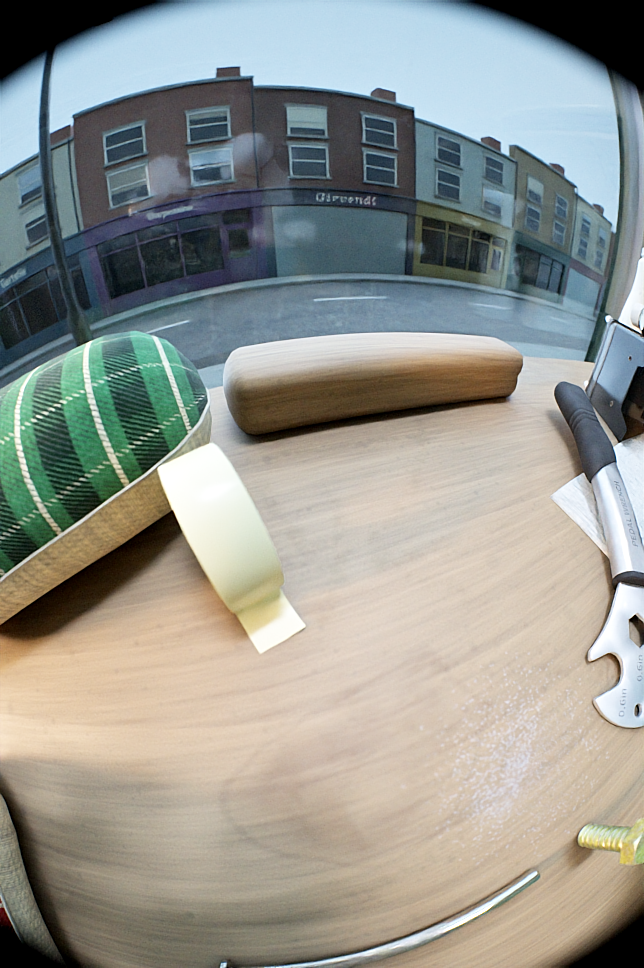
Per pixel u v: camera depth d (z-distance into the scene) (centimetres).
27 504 6.9
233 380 15.3
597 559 11.0
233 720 8.0
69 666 8.6
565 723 6.5
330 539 12.9
